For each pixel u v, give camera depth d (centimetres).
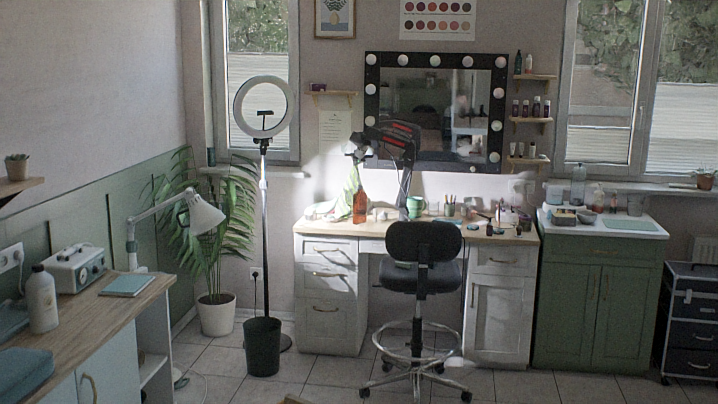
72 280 248.0
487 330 352.1
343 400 328.6
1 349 207.0
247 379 346.9
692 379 353.3
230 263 417.0
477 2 357.7
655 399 333.2
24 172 230.5
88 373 212.6
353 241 350.2
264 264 371.9
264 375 348.6
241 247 395.5
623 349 347.8
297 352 377.3
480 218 373.1
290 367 360.2
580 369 360.2
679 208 368.5
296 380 346.8
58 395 196.3
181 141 394.2
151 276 267.3
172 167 383.4
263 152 355.8
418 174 385.5
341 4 367.4
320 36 372.7
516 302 346.0
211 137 408.8
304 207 400.7
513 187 376.2
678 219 370.0
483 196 383.1
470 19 360.3
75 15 278.1
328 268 355.8
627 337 345.9
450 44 365.1
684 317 334.9
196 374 351.0
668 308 338.5
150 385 286.0
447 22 362.4
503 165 377.1
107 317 231.9
